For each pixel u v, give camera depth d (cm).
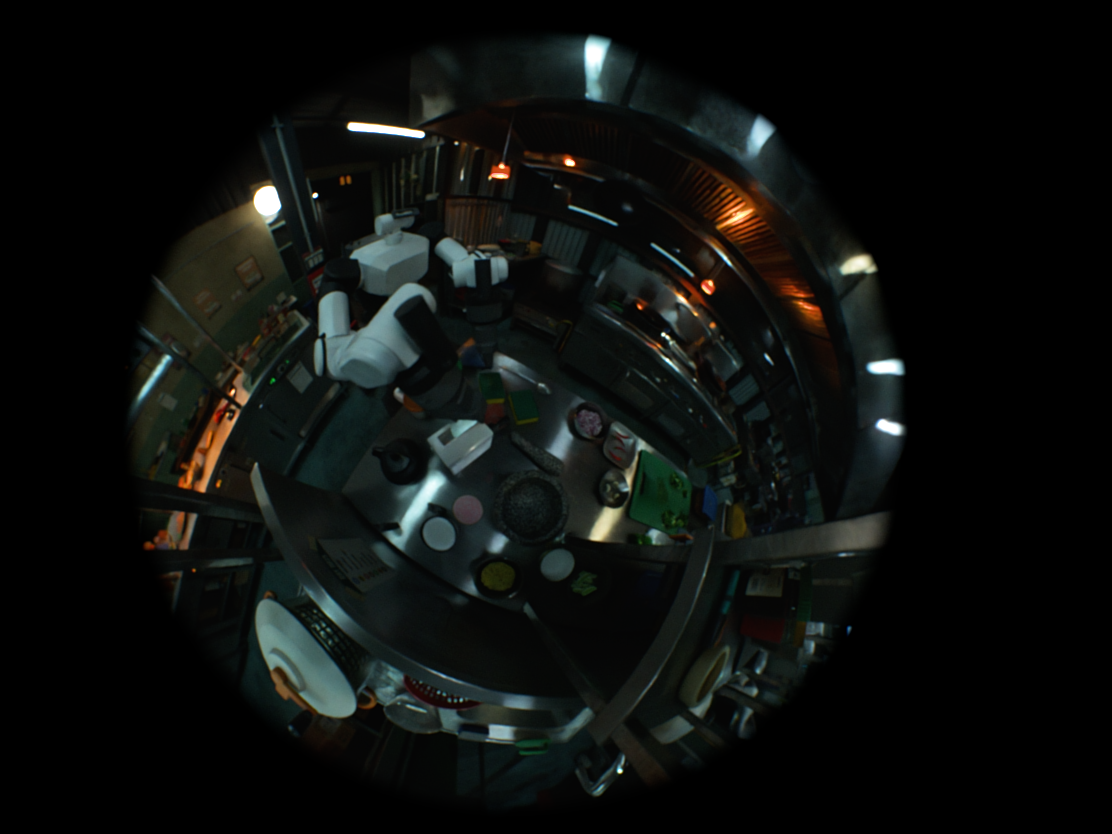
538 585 38.8
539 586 38.7
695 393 111.7
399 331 16.1
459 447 42.7
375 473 43.8
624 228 202.5
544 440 57.9
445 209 83.4
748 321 145.3
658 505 52.7
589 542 33.5
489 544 42.4
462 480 48.5
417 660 7.3
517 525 42.0
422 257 42.2
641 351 124.0
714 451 131.8
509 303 195.9
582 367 168.2
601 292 147.7
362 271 30.3
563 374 188.3
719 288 160.0
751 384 120.7
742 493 146.3
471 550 40.9
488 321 40.4
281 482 15.1
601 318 120.2
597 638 26.2
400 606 16.8
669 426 155.8
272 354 44.9
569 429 61.1
